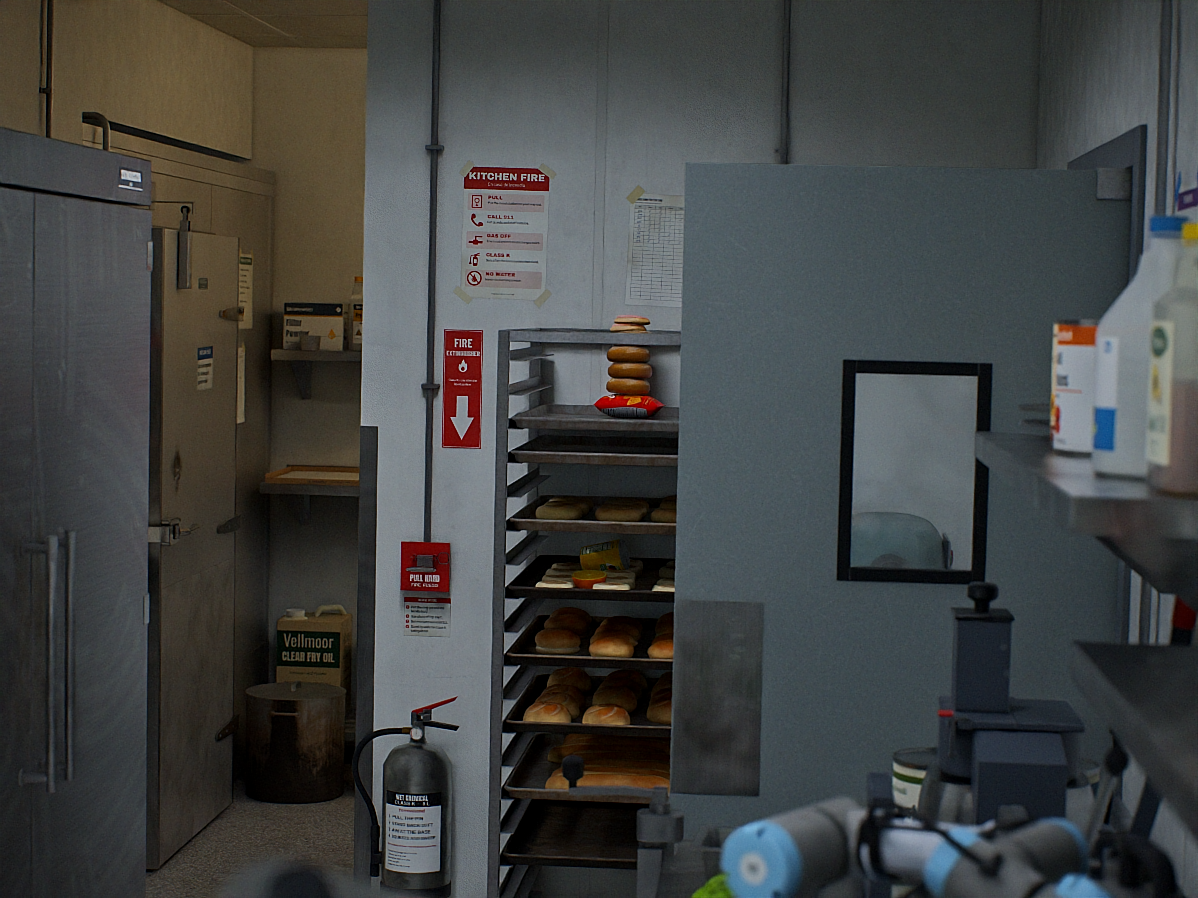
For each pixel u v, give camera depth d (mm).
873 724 4027
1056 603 3984
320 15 7825
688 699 4053
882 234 3972
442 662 5791
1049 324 3955
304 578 9000
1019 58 5576
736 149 5648
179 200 7512
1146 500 2292
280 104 8890
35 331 3692
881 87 5609
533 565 5530
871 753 4031
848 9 5603
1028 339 3960
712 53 5638
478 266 5719
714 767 4057
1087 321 2923
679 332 5643
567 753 5486
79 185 3904
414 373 5751
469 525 5763
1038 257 3950
